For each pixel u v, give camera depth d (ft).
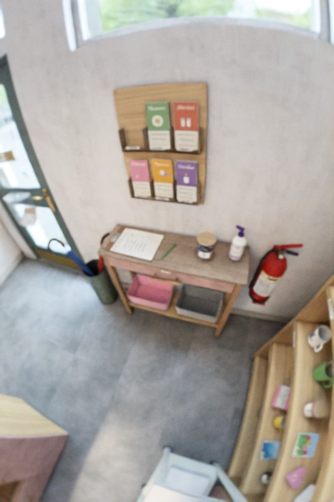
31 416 3.066
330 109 1.613
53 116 2.926
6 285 6.965
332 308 1.794
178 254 3.723
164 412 3.923
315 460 1.185
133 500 2.229
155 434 3.533
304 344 2.454
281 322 5.228
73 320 5.858
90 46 1.896
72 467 2.780
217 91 2.049
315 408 1.562
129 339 5.373
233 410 3.769
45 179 4.272
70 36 1.800
